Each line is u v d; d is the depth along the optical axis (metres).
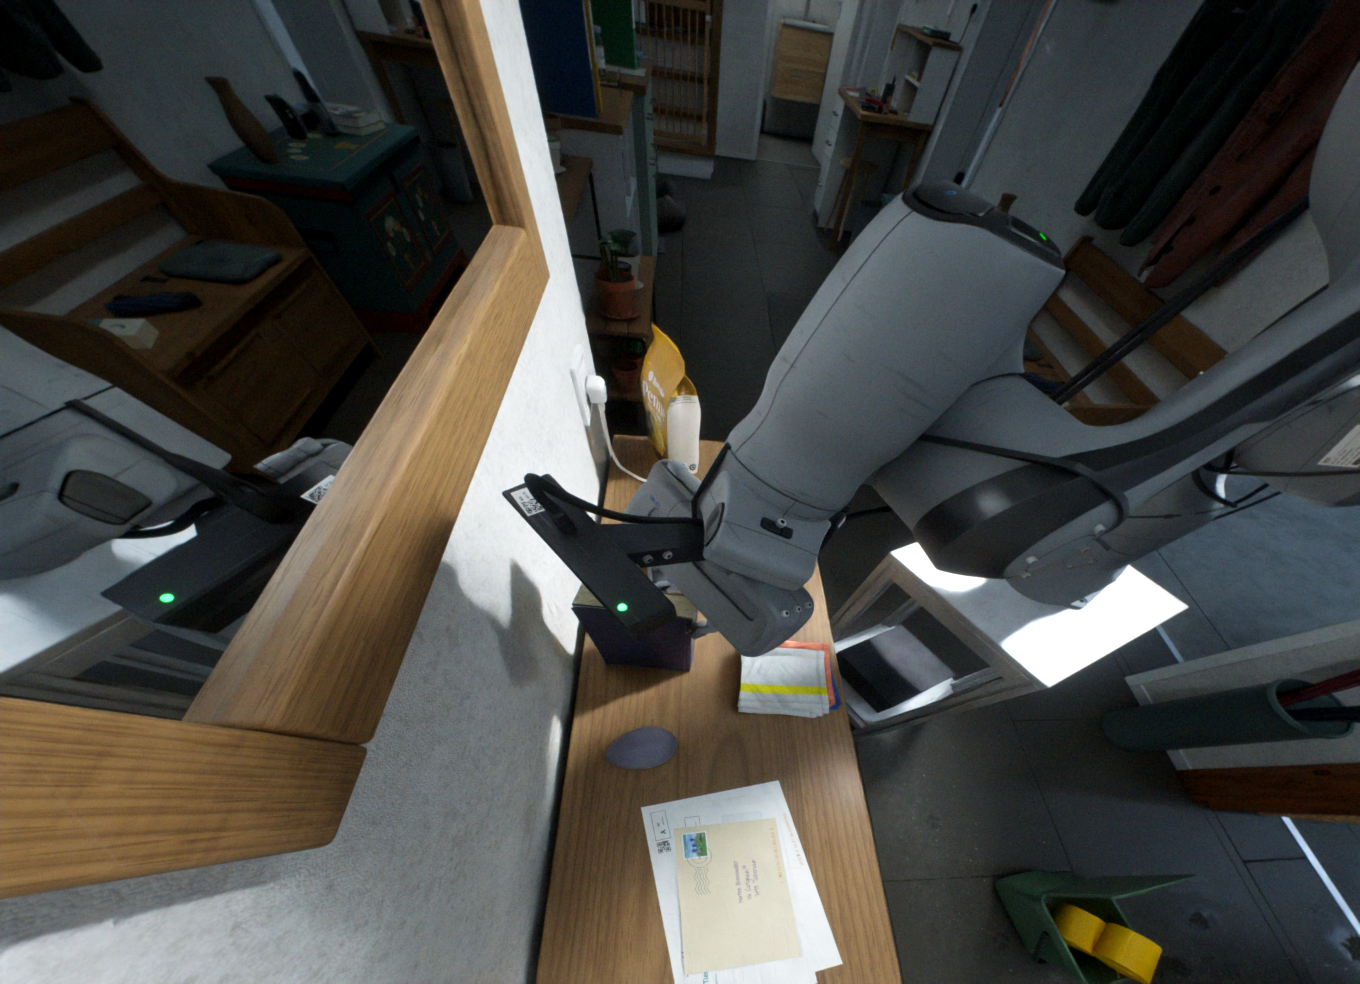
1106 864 1.211
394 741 0.203
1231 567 1.938
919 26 2.973
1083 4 1.742
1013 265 0.134
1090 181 1.590
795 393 0.179
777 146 4.927
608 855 0.413
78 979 0.097
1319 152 0.172
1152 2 1.484
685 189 3.806
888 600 1.623
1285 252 1.150
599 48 1.777
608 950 0.376
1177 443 0.168
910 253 0.137
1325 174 0.170
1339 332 0.146
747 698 0.495
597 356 1.937
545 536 0.206
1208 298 1.319
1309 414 0.380
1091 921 0.966
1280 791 1.141
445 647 0.246
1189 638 1.687
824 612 0.592
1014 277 0.137
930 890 1.128
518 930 0.359
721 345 2.467
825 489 0.215
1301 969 1.126
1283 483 0.417
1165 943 1.124
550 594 0.439
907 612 1.260
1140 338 0.250
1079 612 0.688
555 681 0.458
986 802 1.264
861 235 0.150
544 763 0.423
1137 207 1.467
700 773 0.463
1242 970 1.111
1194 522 0.499
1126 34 1.571
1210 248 1.254
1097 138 1.679
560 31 1.370
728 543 0.207
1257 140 1.102
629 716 0.486
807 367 0.171
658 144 3.787
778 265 3.156
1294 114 1.051
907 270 0.139
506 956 0.334
